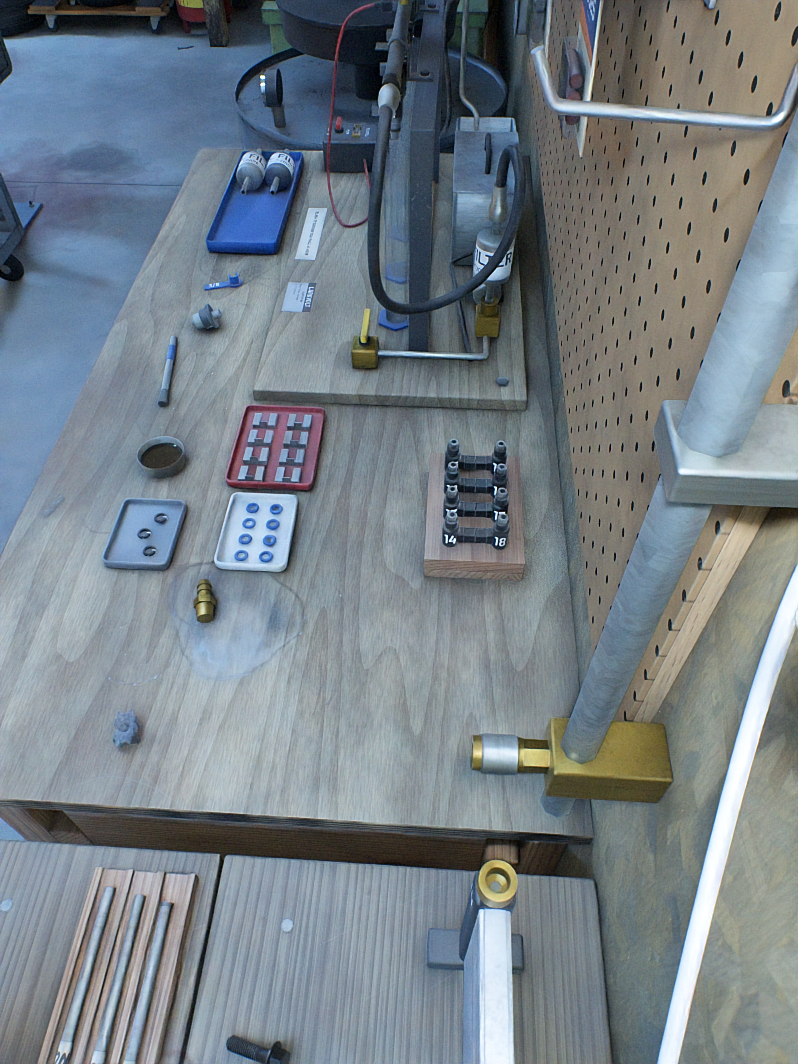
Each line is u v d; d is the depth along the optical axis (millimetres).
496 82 1686
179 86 3812
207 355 1031
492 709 702
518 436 927
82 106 3674
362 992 561
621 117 275
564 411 877
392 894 603
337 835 757
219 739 686
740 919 340
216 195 1304
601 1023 548
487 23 2537
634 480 470
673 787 438
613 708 393
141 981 560
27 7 4221
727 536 329
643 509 447
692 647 416
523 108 1551
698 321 366
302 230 1196
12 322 2588
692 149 387
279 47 1895
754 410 239
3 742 686
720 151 347
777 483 249
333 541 827
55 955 578
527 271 1151
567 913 594
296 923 591
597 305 607
